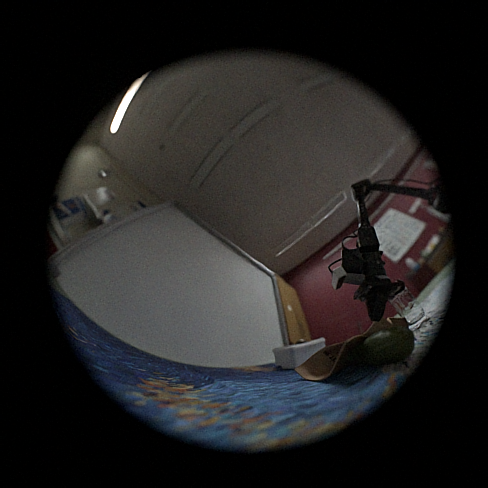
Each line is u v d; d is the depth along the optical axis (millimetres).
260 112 727
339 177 1256
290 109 638
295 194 1566
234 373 208
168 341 241
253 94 490
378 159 731
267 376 175
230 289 713
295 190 1523
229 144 1082
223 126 873
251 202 1680
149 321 238
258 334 582
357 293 151
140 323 204
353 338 90
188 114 625
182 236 675
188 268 564
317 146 995
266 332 640
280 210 1757
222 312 537
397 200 762
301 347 277
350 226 1776
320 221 1865
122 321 151
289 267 2625
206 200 1631
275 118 782
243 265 1054
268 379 149
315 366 130
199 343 323
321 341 308
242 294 765
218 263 802
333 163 1122
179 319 342
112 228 251
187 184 1421
